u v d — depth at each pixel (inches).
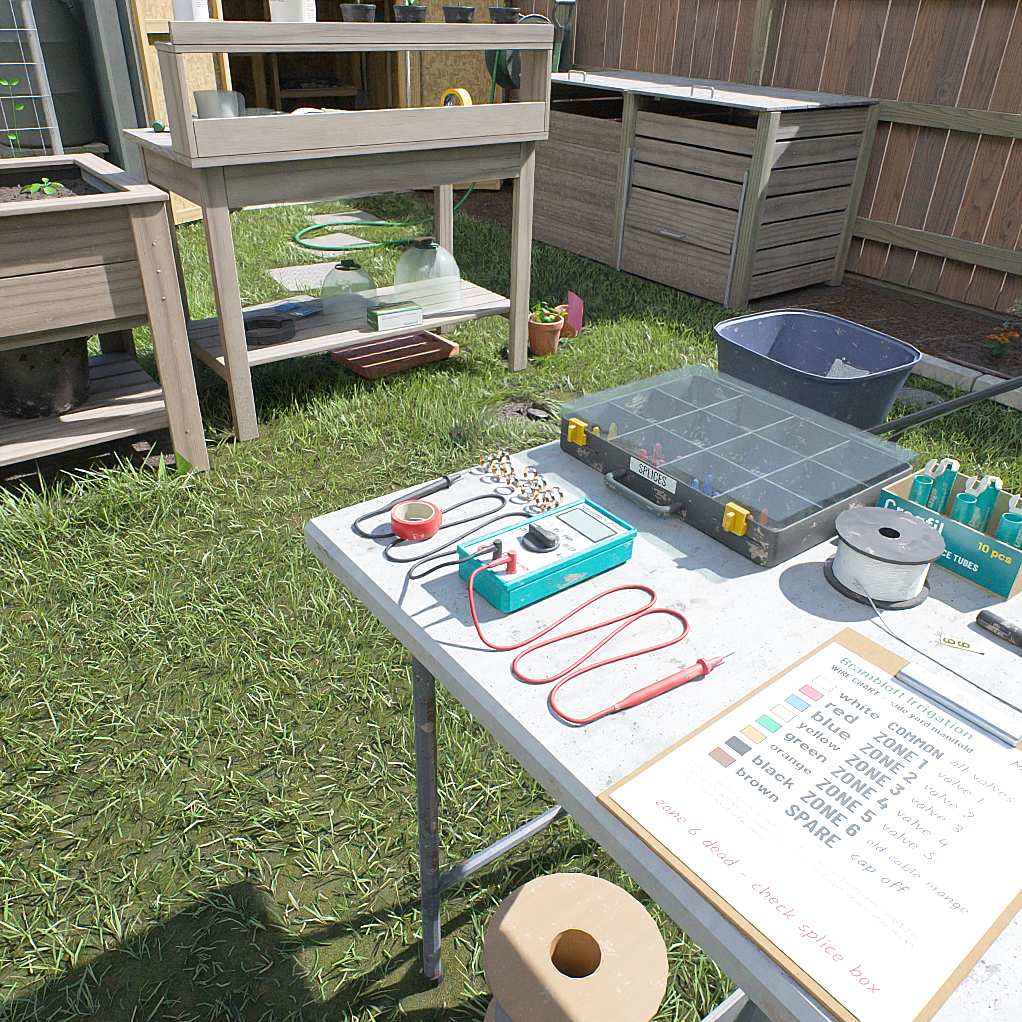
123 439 106.89
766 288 160.93
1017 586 32.71
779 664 29.24
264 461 100.29
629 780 24.52
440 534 35.66
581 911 44.54
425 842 42.64
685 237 161.59
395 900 53.34
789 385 74.01
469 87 230.71
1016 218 150.17
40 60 149.68
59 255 82.26
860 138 158.79
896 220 167.48
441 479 38.72
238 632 75.26
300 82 276.51
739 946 20.63
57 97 190.04
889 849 22.73
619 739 26.08
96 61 197.03
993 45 145.33
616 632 30.30
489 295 129.77
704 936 21.38
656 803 23.81
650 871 22.52
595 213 180.70
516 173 114.21
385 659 72.64
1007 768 25.27
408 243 184.63
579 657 29.27
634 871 23.13
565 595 32.27
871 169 168.27
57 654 72.16
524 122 110.24
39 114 189.50
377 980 49.16
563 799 25.12
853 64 165.12
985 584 33.16
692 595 32.50
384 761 63.13
